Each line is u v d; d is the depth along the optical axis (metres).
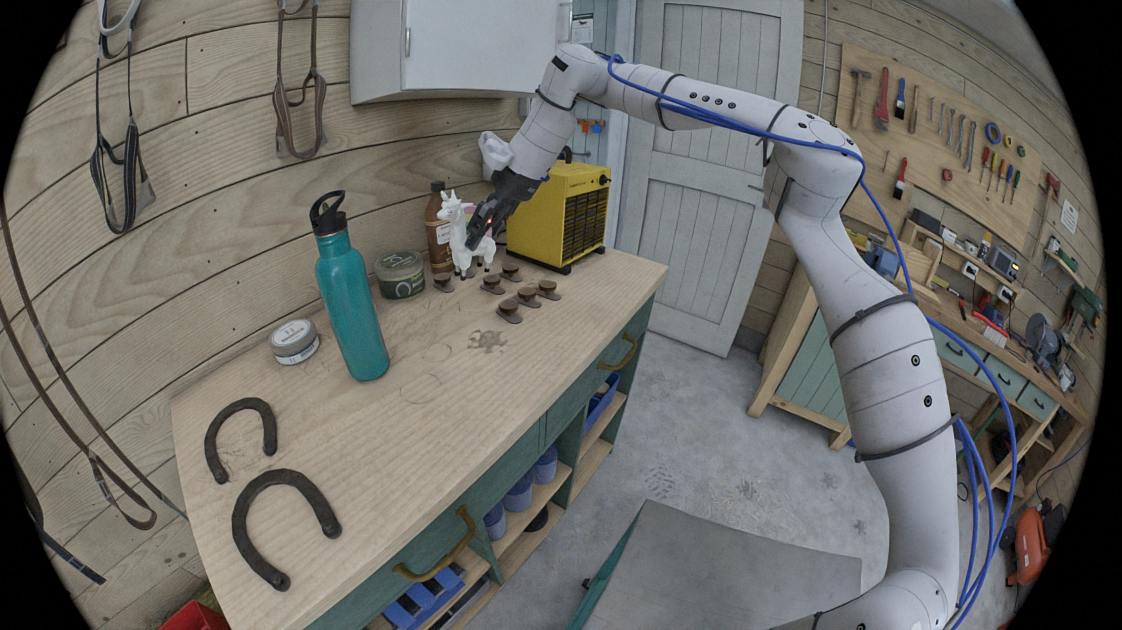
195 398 0.370
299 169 0.487
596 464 1.215
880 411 0.147
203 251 0.374
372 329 0.442
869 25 0.696
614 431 1.254
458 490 0.358
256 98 0.355
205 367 0.419
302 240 0.547
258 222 0.455
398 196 0.706
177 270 0.336
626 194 1.826
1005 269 0.571
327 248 0.360
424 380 0.488
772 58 1.029
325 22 0.380
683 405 1.566
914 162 0.869
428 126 0.692
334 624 0.242
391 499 0.320
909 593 0.075
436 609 0.495
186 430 0.312
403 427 0.410
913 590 0.075
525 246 0.820
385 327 0.594
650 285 0.776
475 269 0.808
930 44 0.497
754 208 1.431
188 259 0.351
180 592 0.283
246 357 0.481
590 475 1.172
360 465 0.351
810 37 0.948
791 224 0.268
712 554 0.390
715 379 1.722
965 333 0.624
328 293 0.379
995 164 0.475
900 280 0.845
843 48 0.853
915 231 0.926
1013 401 0.437
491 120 0.841
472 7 0.421
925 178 0.855
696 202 1.593
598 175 0.770
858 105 0.939
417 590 0.494
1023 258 0.478
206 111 0.287
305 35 0.365
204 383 0.404
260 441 0.344
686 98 0.286
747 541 0.399
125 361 0.257
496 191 0.493
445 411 0.441
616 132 1.684
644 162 1.638
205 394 0.384
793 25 0.872
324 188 0.548
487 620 0.741
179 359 0.365
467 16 0.425
